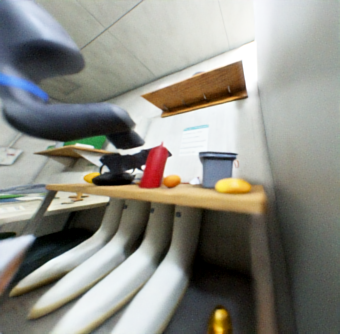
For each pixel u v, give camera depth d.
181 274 0.295
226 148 0.579
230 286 0.323
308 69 0.086
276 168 0.312
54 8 0.715
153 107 1.019
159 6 0.703
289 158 0.168
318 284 0.114
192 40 0.877
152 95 0.738
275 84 0.203
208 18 0.755
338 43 0.055
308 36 0.081
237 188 0.193
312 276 0.129
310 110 0.090
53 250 0.495
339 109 0.060
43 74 0.231
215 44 0.902
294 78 0.114
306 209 0.123
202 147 0.636
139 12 0.730
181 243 0.338
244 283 0.332
